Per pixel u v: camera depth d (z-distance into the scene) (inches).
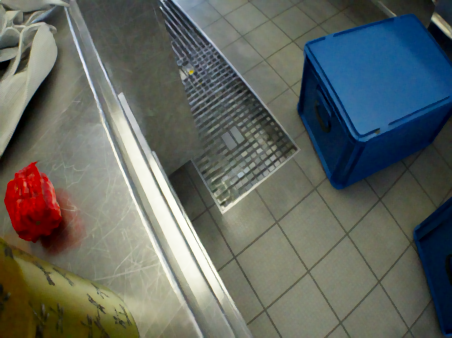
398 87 33.45
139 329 5.55
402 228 38.44
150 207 7.84
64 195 7.09
